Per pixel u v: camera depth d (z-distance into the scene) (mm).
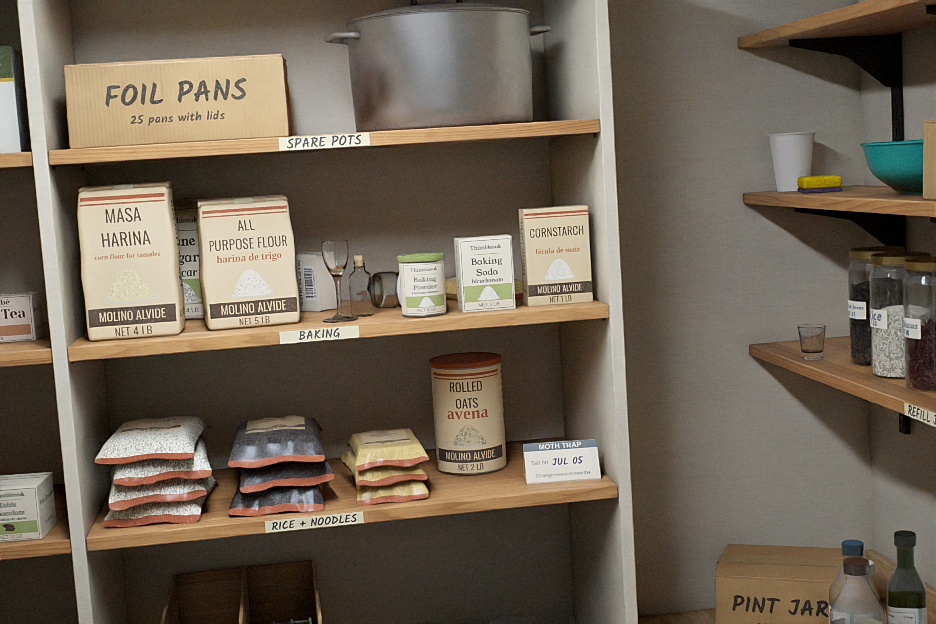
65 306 1992
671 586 2588
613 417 2126
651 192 2498
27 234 2329
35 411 2363
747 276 2545
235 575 2435
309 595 2461
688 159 2502
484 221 2454
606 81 2054
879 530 2612
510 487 2154
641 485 2557
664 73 2478
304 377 2432
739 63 2498
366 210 2418
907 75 2353
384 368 2454
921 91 2308
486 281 2103
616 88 2466
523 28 2131
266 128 2018
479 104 2070
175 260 2033
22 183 2319
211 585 2430
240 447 2083
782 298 2561
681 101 2488
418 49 2048
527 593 2544
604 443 2201
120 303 2018
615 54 2459
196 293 2232
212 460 2422
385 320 2067
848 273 2577
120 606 2331
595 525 2315
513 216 2462
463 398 2235
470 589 2525
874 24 2130
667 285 2522
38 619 2403
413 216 2432
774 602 2363
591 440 2198
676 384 2546
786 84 2517
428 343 2462
